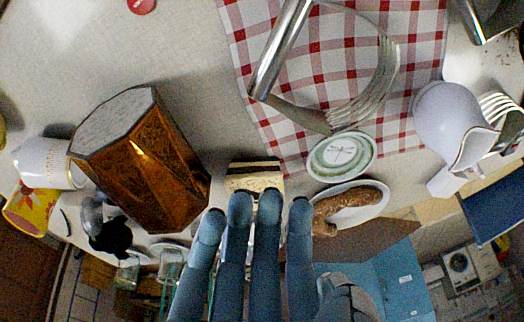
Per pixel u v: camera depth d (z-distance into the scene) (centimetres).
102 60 20.6
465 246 323.7
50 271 203.7
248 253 50.7
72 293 206.9
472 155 21.6
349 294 7.5
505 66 21.6
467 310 281.9
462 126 18.7
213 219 10.3
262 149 31.1
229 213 11.9
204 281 10.6
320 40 21.0
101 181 17.9
